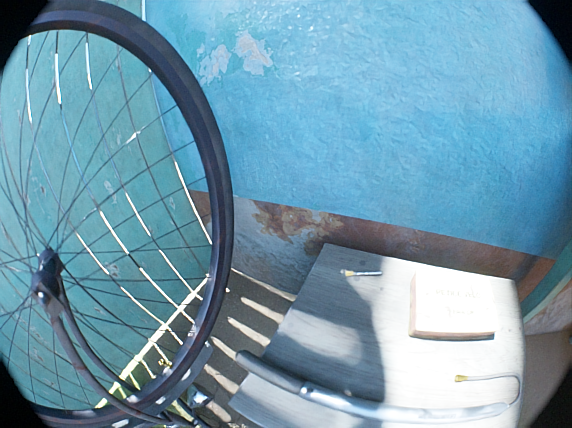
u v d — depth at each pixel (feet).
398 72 0.598
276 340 0.784
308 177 1.226
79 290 0.937
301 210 1.430
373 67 0.643
